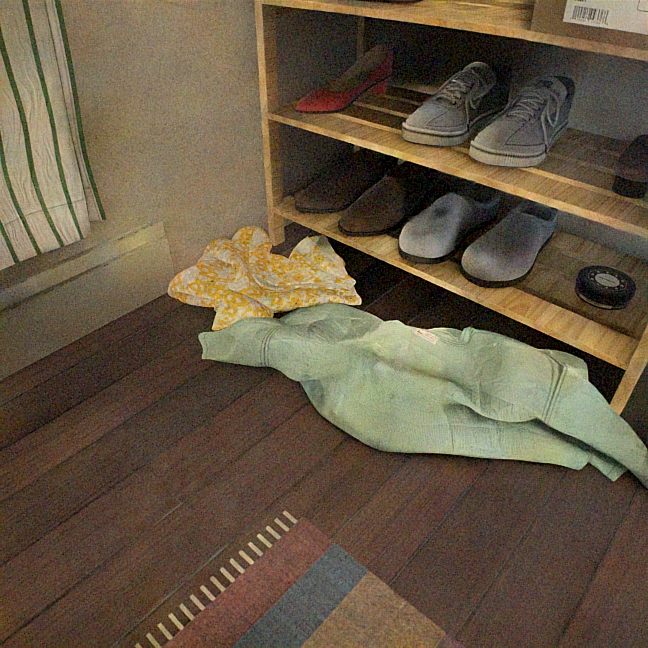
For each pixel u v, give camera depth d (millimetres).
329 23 1047
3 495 658
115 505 649
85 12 706
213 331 915
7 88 548
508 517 632
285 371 796
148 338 901
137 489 667
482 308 961
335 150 1227
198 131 929
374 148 839
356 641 519
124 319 943
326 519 634
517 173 742
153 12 777
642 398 781
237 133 995
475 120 856
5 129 567
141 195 898
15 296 791
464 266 862
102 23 730
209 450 716
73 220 656
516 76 961
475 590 563
